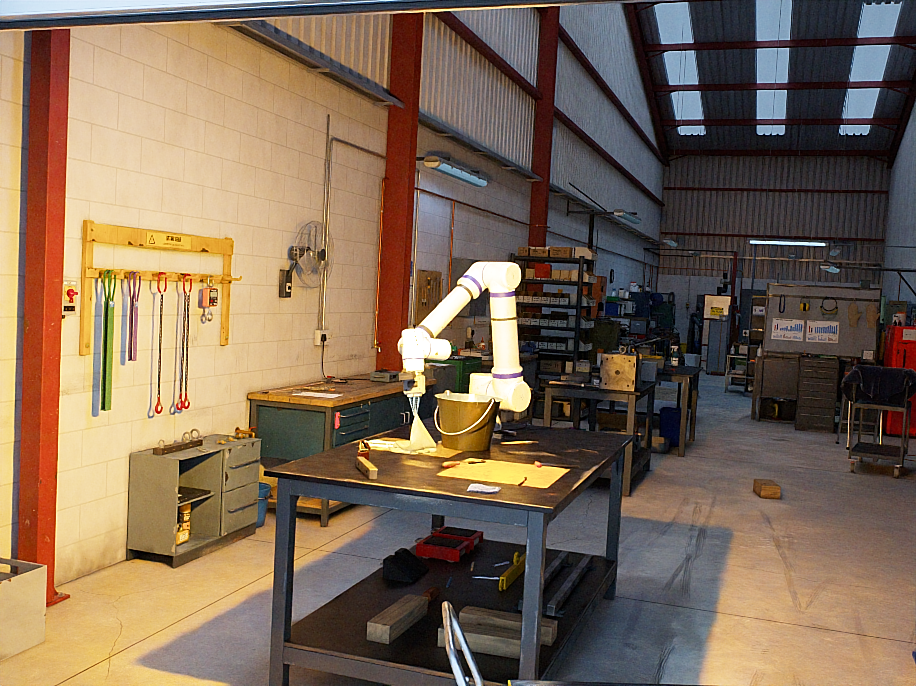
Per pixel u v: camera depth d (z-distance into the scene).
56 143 4.385
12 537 4.522
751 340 16.726
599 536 6.441
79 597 4.694
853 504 7.962
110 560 5.216
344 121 7.563
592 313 17.053
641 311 21.710
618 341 14.098
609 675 4.083
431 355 4.315
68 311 4.680
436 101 9.561
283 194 6.728
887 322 14.800
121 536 5.291
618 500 5.067
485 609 3.975
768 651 4.468
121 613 4.506
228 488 5.667
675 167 27.189
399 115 8.333
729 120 24.346
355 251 7.928
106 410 4.919
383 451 4.209
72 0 1.988
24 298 4.488
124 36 5.024
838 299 12.945
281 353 6.861
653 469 9.095
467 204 10.501
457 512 3.439
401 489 3.464
